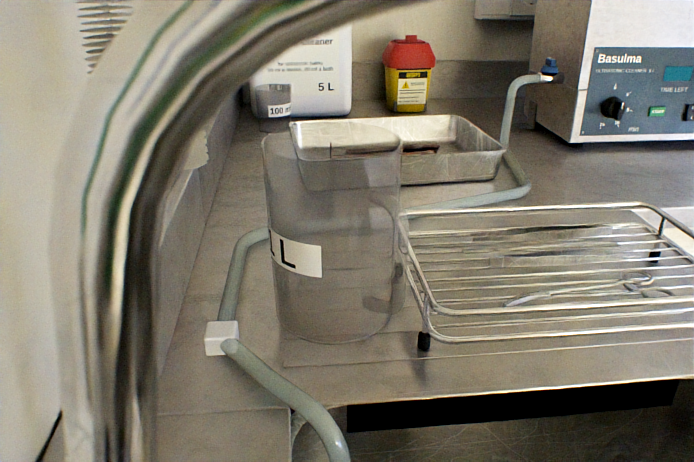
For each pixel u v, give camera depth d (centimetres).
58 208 9.3
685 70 82.8
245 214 65.6
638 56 81.3
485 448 40.8
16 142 23.0
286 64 100.2
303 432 36.4
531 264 48.0
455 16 114.5
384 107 113.1
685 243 74.1
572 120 85.0
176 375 40.1
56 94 27.2
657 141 91.9
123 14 23.8
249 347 43.0
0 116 21.8
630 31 79.7
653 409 40.7
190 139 9.4
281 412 36.8
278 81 101.3
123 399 10.9
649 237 59.7
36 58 25.1
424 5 113.0
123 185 9.0
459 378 39.7
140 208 9.4
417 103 107.8
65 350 10.4
